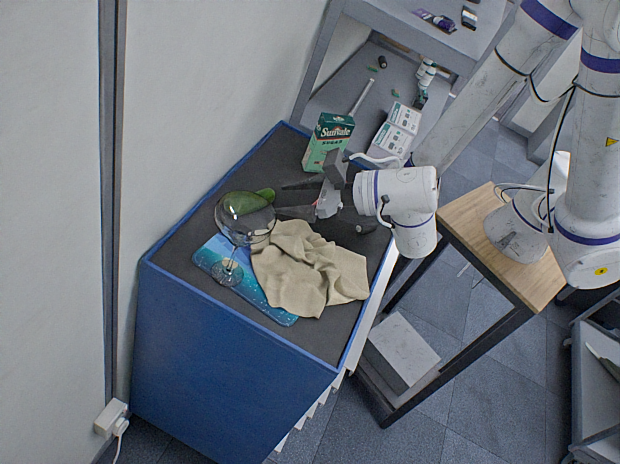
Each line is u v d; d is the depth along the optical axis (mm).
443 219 1322
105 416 1224
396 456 1831
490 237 1326
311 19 1161
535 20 795
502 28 1074
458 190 3270
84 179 596
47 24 411
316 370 907
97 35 478
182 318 983
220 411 1213
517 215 1263
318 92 1624
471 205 1416
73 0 424
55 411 922
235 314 894
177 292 925
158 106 676
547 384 2347
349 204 1001
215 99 860
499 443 2025
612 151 821
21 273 572
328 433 1801
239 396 1113
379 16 1166
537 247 1279
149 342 1118
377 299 1097
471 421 2052
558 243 1075
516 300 1238
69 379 904
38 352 723
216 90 842
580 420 1984
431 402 2049
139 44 554
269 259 1013
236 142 1118
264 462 1652
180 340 1049
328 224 1164
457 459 1909
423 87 1921
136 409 1462
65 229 615
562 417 2238
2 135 429
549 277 1308
